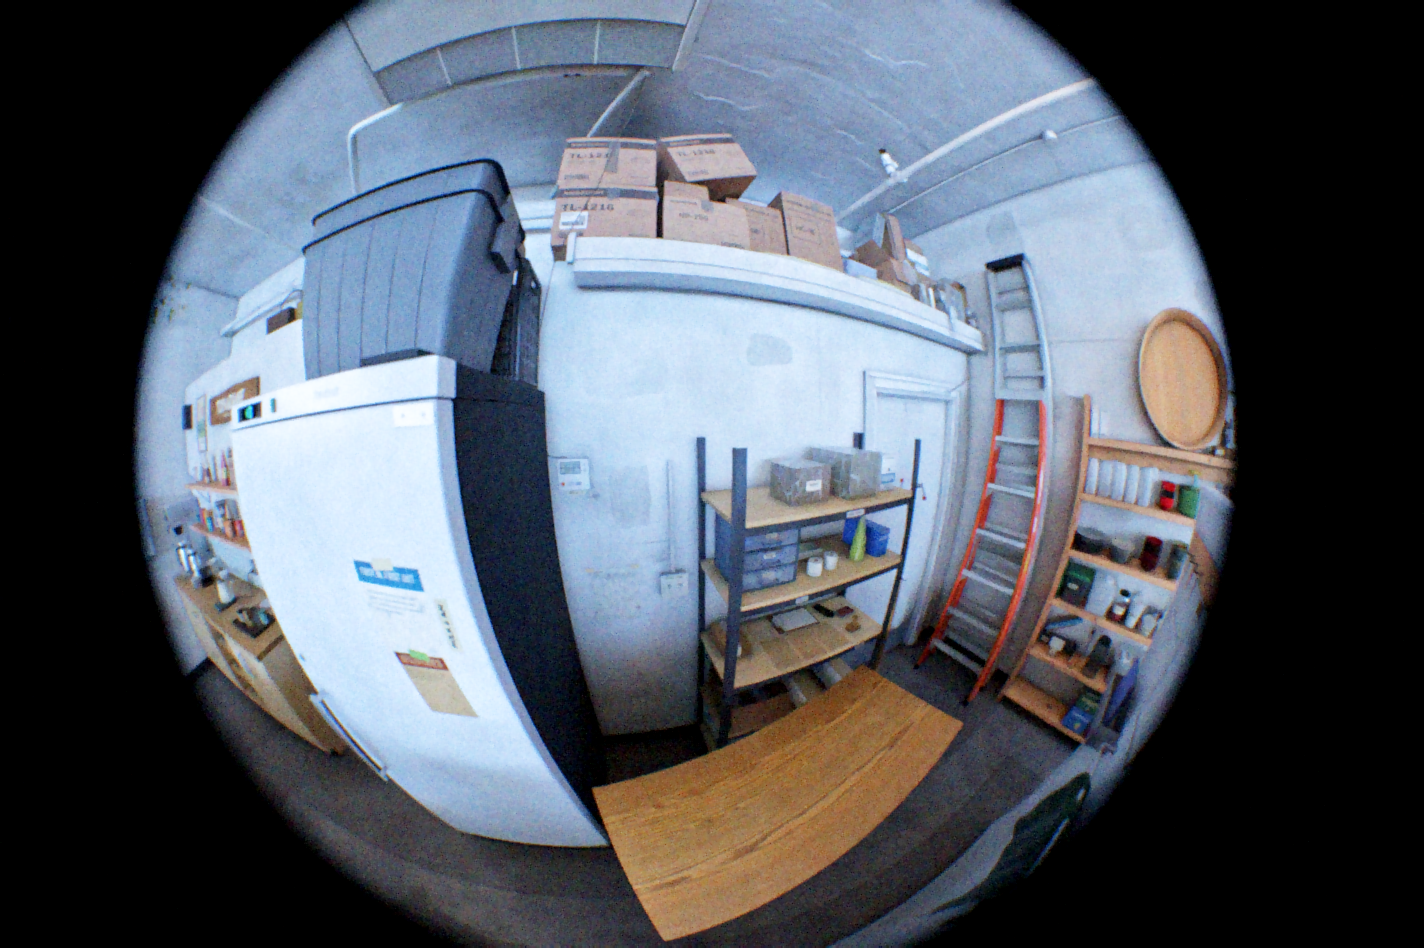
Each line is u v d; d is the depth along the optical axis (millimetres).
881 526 1191
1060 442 996
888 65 431
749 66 662
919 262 1741
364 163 606
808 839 289
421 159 850
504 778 386
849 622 1270
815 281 1094
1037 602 1017
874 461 1063
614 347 1126
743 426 1284
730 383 1251
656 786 506
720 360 1230
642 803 446
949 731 463
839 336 1360
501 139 972
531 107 806
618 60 526
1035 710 598
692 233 1012
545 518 973
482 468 479
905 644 1925
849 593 1555
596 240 886
